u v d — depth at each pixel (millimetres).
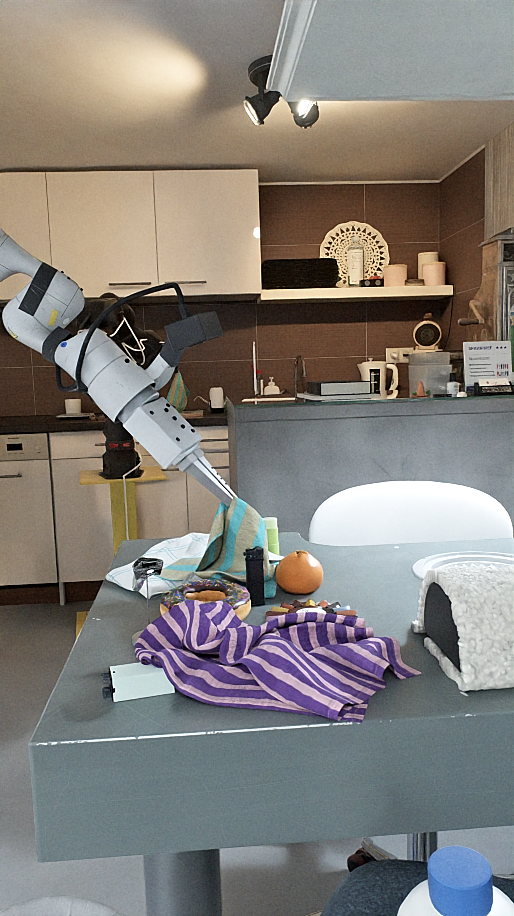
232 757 575
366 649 655
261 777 579
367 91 1176
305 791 584
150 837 579
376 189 3811
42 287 883
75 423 3234
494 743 591
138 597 912
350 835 592
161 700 627
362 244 3812
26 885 1536
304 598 888
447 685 638
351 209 3814
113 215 3393
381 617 813
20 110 2616
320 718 586
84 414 3497
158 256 3432
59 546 3317
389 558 1055
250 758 577
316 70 1085
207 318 859
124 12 1923
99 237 3401
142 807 575
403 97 1197
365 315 3889
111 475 2855
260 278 3480
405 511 1356
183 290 3460
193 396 3874
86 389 900
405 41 997
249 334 3855
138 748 569
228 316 3835
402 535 1362
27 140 2955
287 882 1520
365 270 3806
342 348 3902
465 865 445
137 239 3415
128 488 2950
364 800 589
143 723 587
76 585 3406
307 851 1614
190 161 3332
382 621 800
